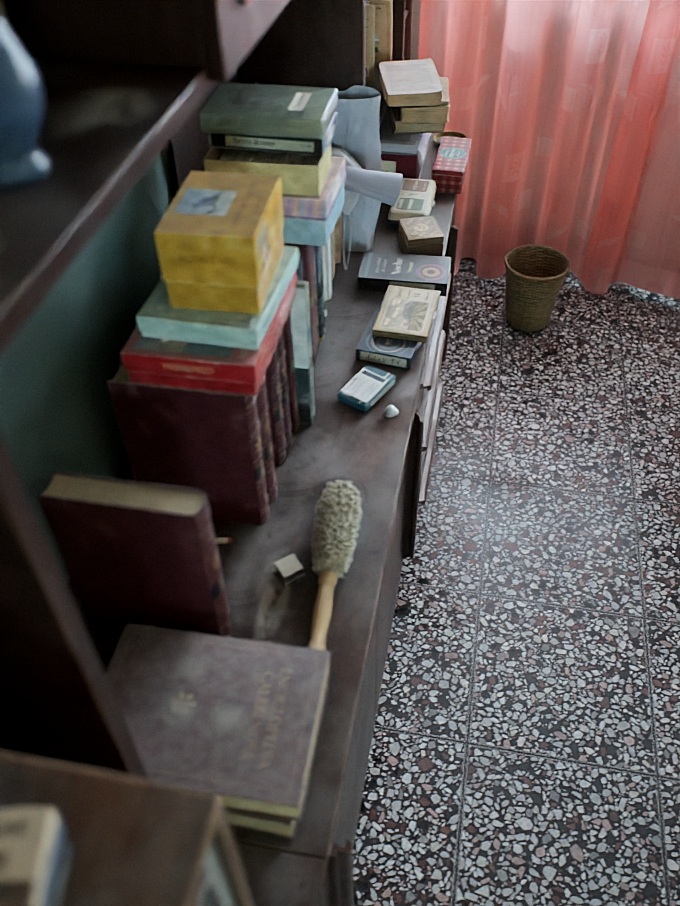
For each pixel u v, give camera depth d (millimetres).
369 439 1414
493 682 1869
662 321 2849
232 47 776
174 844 527
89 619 1152
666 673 1876
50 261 533
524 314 2757
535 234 2954
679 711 1809
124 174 623
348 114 1629
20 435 1037
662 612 1995
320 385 1521
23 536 542
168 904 501
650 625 1969
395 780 1712
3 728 779
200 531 958
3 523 531
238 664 1009
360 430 1431
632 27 2391
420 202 1928
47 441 1106
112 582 1070
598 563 2105
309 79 1623
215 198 1064
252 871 916
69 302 1119
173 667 1008
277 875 912
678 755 1738
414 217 1898
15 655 664
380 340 1568
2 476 508
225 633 1122
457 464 2371
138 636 1041
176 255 1023
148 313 1080
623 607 2007
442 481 2323
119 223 1240
